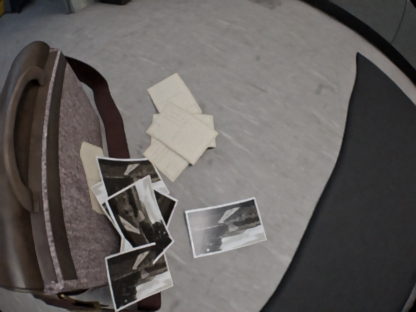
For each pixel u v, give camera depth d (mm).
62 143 252
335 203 414
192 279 362
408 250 343
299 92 556
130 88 548
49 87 244
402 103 578
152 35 656
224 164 461
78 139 313
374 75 622
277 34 679
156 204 373
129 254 298
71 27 737
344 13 772
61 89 276
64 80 294
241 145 481
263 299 343
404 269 318
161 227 377
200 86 551
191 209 420
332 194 423
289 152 476
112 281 245
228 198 431
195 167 457
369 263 350
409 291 264
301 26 727
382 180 441
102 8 797
